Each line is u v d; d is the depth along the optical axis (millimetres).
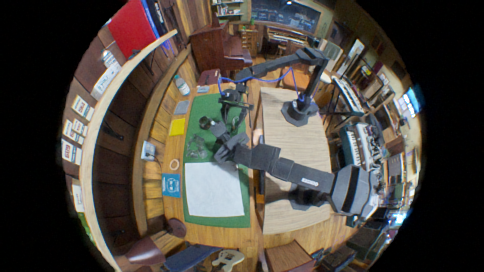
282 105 650
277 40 1555
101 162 137
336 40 1353
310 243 885
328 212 400
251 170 553
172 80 685
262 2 1871
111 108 190
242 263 837
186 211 468
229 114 671
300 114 541
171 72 591
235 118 652
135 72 282
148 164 465
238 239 415
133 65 142
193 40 708
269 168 215
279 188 481
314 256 688
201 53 907
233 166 560
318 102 1643
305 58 231
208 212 472
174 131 633
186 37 672
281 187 482
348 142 698
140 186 334
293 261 515
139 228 210
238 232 432
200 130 637
